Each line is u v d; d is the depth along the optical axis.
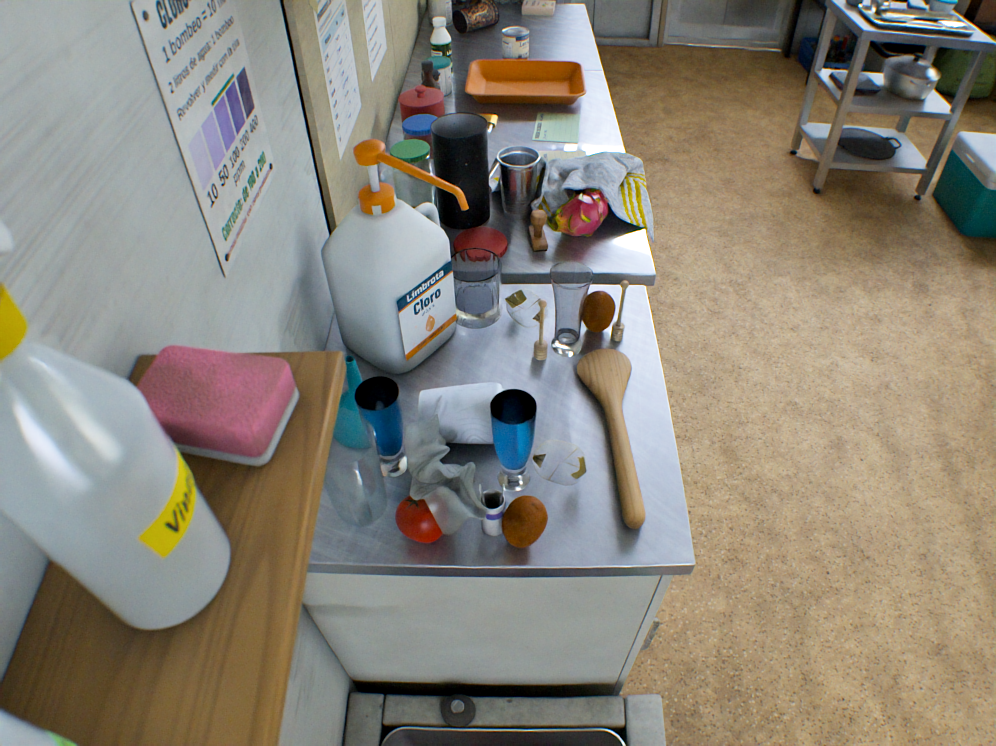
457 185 1.192
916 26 2.313
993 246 2.681
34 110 0.364
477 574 0.823
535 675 1.130
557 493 0.873
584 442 0.924
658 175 3.010
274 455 0.437
